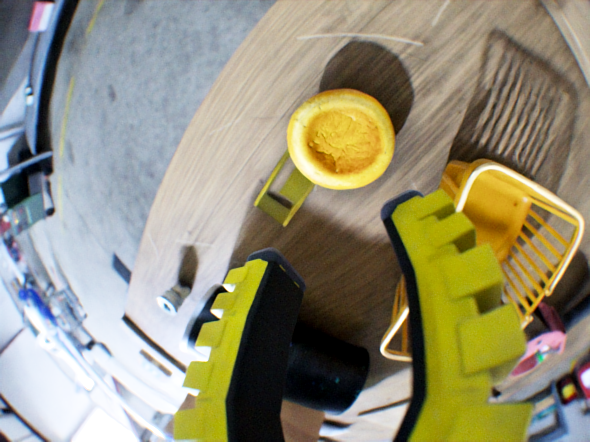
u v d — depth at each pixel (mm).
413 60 143
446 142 163
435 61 137
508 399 1373
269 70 178
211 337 60
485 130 146
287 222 232
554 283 96
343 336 287
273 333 65
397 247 52
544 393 1217
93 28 849
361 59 155
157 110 1022
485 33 105
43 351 6229
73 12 786
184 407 316
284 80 179
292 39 161
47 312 3528
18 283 6780
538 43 81
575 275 146
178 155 237
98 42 897
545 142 121
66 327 2909
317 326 290
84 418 5601
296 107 187
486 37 107
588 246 125
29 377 4465
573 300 157
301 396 207
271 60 173
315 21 149
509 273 187
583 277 139
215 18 755
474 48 117
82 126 1230
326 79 170
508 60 107
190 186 249
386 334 164
